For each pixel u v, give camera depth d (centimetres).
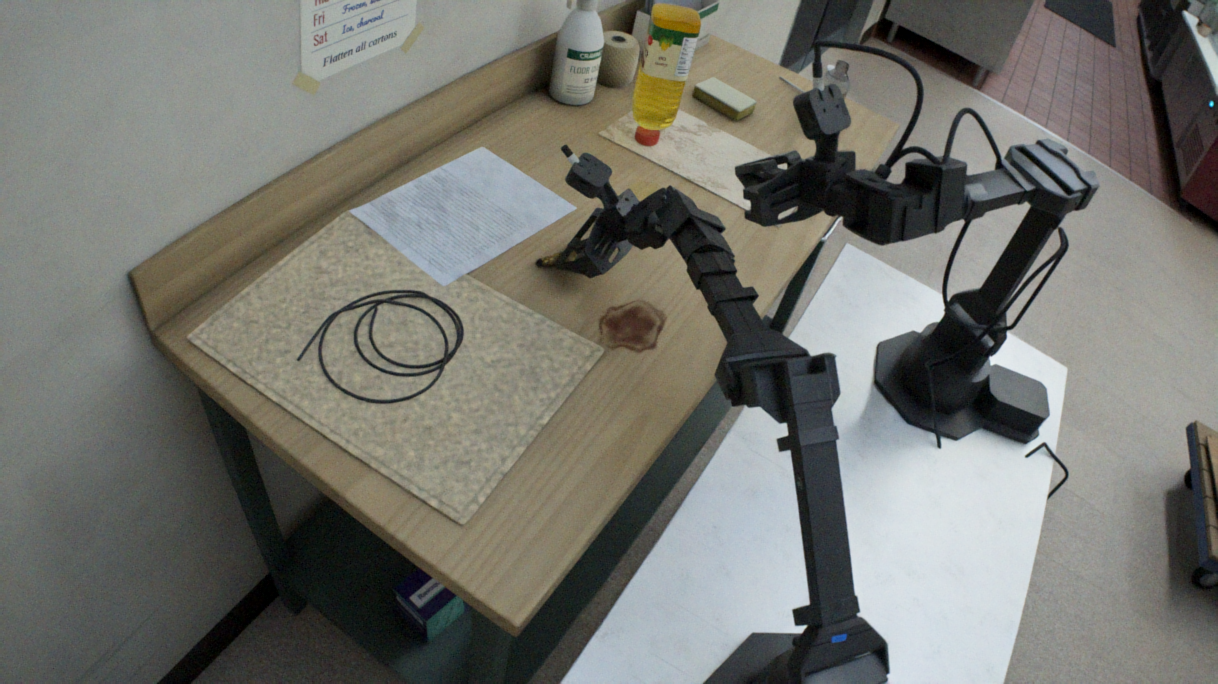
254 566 144.6
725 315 83.1
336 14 92.3
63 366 80.1
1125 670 181.0
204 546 125.5
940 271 285.9
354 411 88.3
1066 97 461.0
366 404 89.3
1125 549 210.7
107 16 63.2
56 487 86.7
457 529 81.5
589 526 84.9
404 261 106.2
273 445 85.0
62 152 66.7
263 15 81.9
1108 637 187.9
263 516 125.6
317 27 90.7
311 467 82.6
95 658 108.2
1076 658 182.0
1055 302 290.4
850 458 105.5
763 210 76.1
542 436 91.7
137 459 100.0
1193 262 350.7
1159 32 578.7
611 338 104.4
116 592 107.3
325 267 102.7
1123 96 505.9
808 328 121.7
